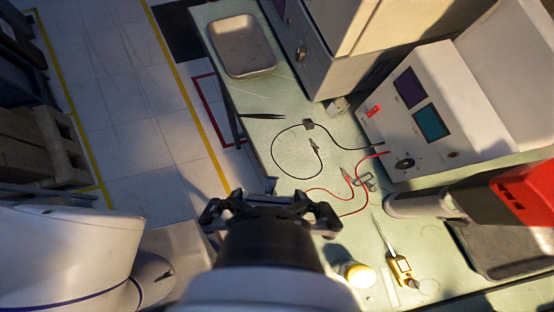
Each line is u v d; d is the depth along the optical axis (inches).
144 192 44.93
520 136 7.97
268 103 14.59
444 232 13.57
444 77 8.43
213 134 46.45
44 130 40.57
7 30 40.54
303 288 1.97
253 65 14.89
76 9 50.03
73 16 49.81
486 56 7.90
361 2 7.47
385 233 13.56
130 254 10.64
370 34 9.03
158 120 46.81
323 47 10.45
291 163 14.09
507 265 13.14
